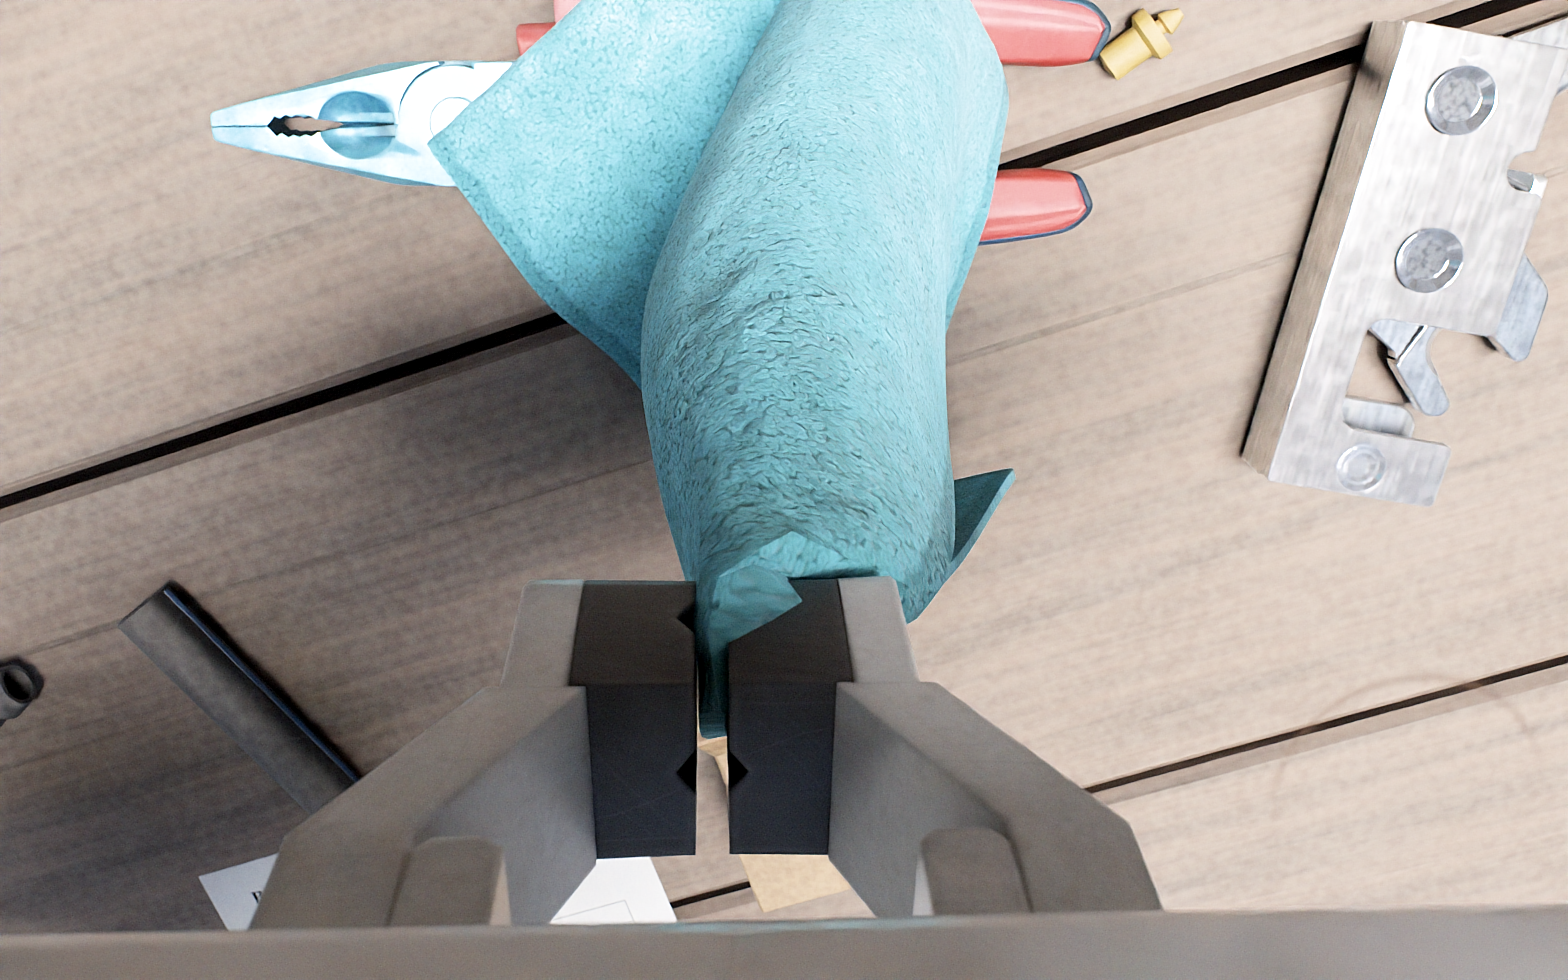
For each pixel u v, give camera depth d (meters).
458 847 0.080
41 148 0.311
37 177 0.313
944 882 0.079
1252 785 0.362
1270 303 0.319
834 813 0.103
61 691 0.357
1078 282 0.318
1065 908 0.077
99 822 0.371
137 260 0.319
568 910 0.377
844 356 0.144
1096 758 0.360
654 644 0.102
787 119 0.190
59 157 0.312
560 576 0.344
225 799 0.368
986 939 0.066
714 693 0.102
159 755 0.363
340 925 0.075
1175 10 0.290
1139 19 0.290
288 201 0.314
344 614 0.349
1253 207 0.312
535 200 0.288
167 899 0.379
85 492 0.339
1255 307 0.319
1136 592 0.344
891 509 0.125
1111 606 0.345
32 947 0.065
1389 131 0.285
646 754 0.101
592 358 0.326
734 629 0.104
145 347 0.326
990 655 0.350
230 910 0.379
